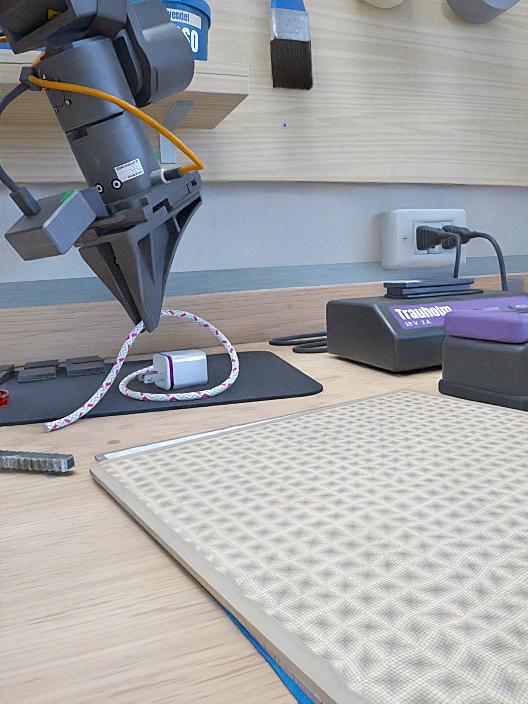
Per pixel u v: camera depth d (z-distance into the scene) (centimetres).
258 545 18.1
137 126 38.4
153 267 41.6
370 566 16.4
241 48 65.5
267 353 61.0
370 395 40.4
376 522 19.2
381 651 12.6
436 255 78.4
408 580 15.5
